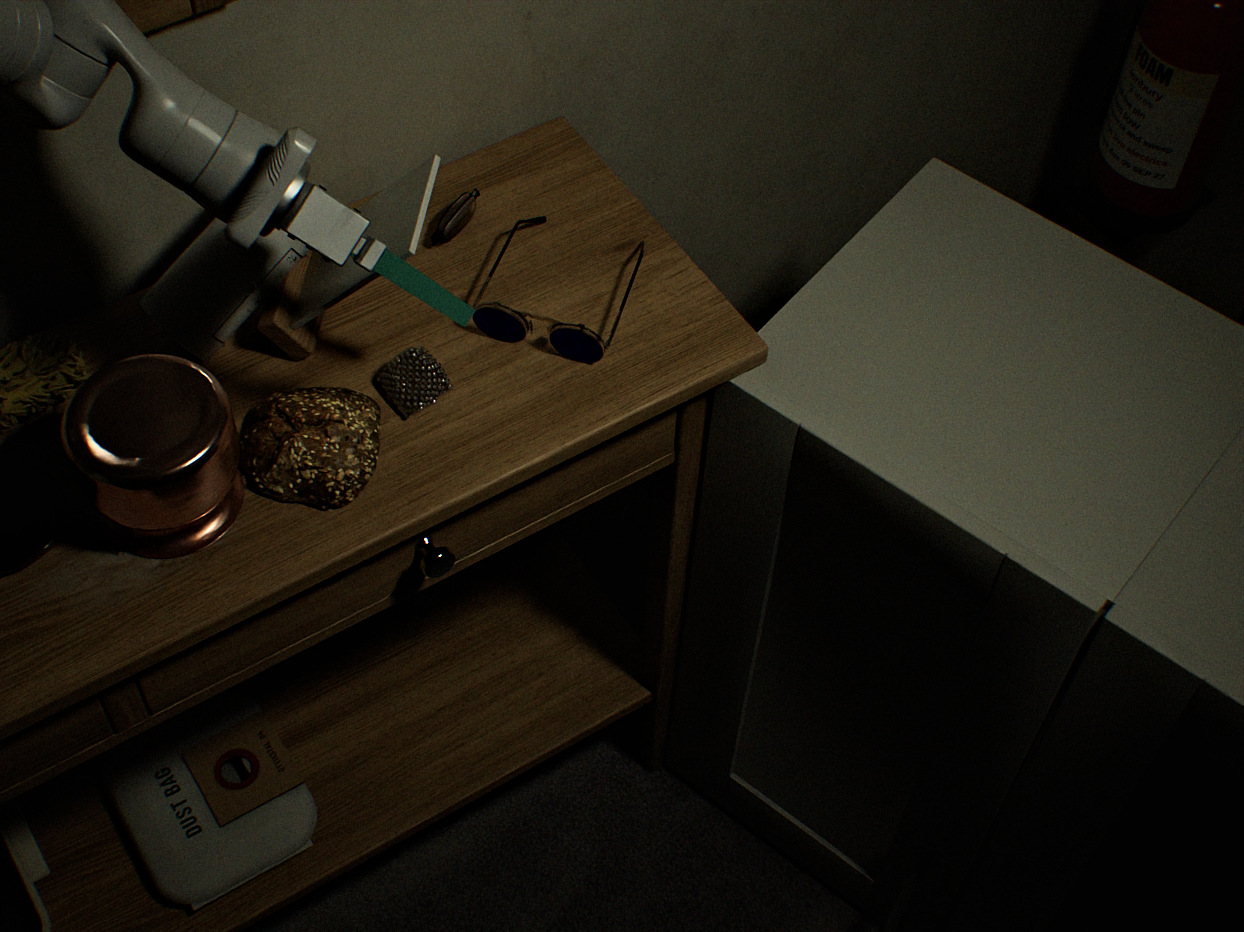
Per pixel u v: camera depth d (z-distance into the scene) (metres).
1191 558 1.396
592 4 1.593
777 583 1.667
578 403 1.439
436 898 2.016
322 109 1.499
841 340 1.520
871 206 2.114
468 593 2.031
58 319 1.501
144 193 1.454
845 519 1.508
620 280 1.522
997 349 1.519
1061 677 1.449
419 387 1.446
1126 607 1.367
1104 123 2.006
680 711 1.982
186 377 1.306
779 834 2.022
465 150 1.637
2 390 1.389
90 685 1.279
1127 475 1.443
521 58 1.591
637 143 1.774
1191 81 1.855
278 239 1.405
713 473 1.602
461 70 1.559
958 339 1.525
